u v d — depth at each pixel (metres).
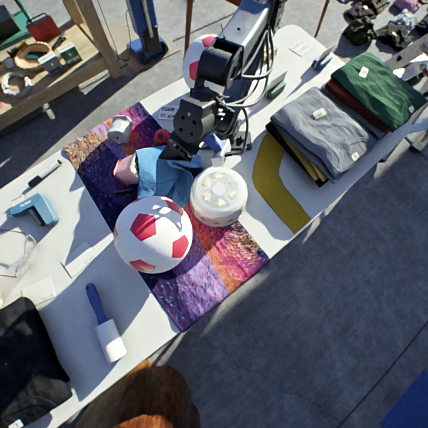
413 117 1.217
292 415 1.120
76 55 1.445
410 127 0.772
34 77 1.449
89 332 0.557
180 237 0.472
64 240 0.622
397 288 1.321
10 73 1.426
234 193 0.592
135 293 0.589
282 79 0.760
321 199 0.678
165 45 1.727
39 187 0.666
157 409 0.790
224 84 0.380
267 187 0.679
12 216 0.637
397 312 1.280
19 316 0.507
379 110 0.649
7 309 0.509
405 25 1.987
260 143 0.727
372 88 0.661
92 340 0.552
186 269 0.609
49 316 0.564
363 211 1.459
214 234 0.638
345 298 1.299
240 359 1.196
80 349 0.544
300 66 0.837
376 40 1.967
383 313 1.278
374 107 0.653
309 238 1.398
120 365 0.538
